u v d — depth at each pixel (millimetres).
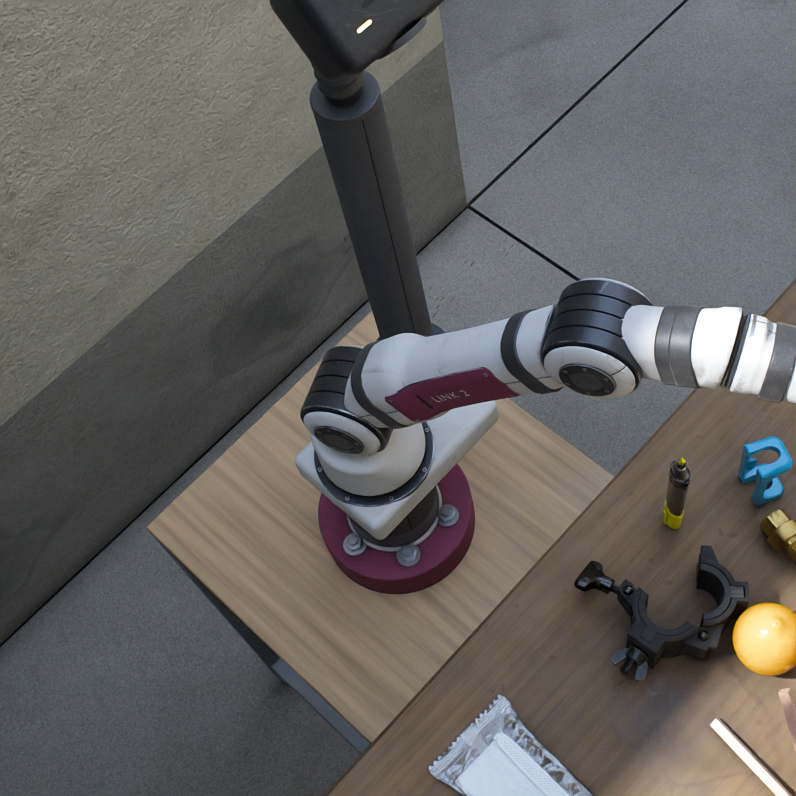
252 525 1320
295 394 1397
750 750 981
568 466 1307
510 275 2235
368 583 1244
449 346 897
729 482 1100
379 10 702
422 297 1070
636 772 983
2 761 1893
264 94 1686
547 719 1014
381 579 1221
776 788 951
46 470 1812
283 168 1818
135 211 1626
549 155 2367
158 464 2036
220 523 1326
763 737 984
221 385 2041
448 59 2531
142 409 1907
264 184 1806
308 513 1318
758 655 959
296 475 1344
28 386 1669
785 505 1082
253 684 1904
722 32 2472
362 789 1004
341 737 1844
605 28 2519
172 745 1871
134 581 2020
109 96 1470
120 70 1459
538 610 1062
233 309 1936
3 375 1618
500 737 1006
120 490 1995
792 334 754
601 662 1032
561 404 2085
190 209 1710
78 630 1988
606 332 778
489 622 1063
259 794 1816
